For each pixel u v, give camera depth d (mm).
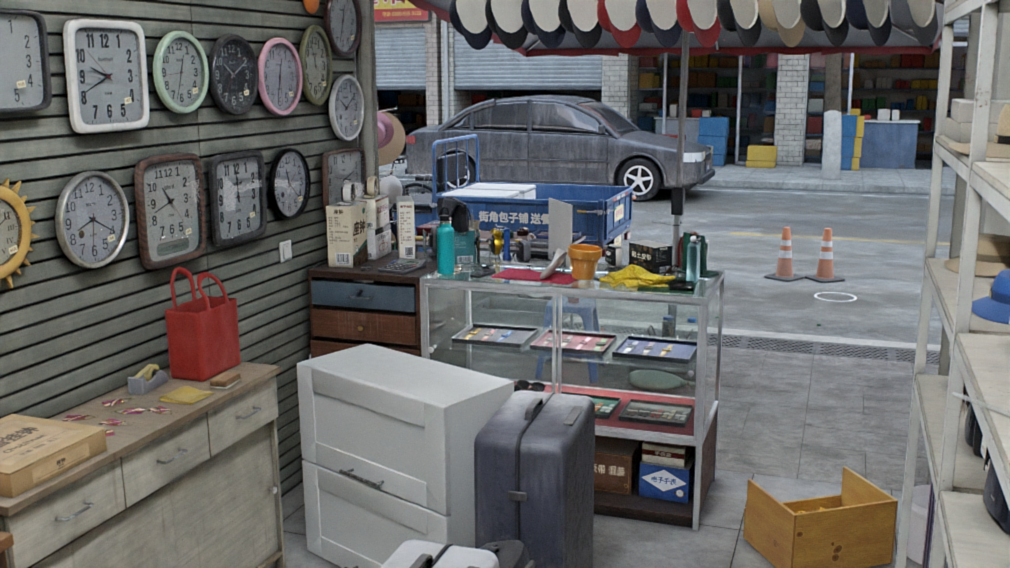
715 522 3987
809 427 5047
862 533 3562
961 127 2608
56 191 2892
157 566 2912
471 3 4181
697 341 3769
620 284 3894
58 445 2519
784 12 3763
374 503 3432
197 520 3108
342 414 3477
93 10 2981
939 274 2773
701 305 3734
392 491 3354
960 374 2172
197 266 3566
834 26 3730
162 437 2868
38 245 2839
